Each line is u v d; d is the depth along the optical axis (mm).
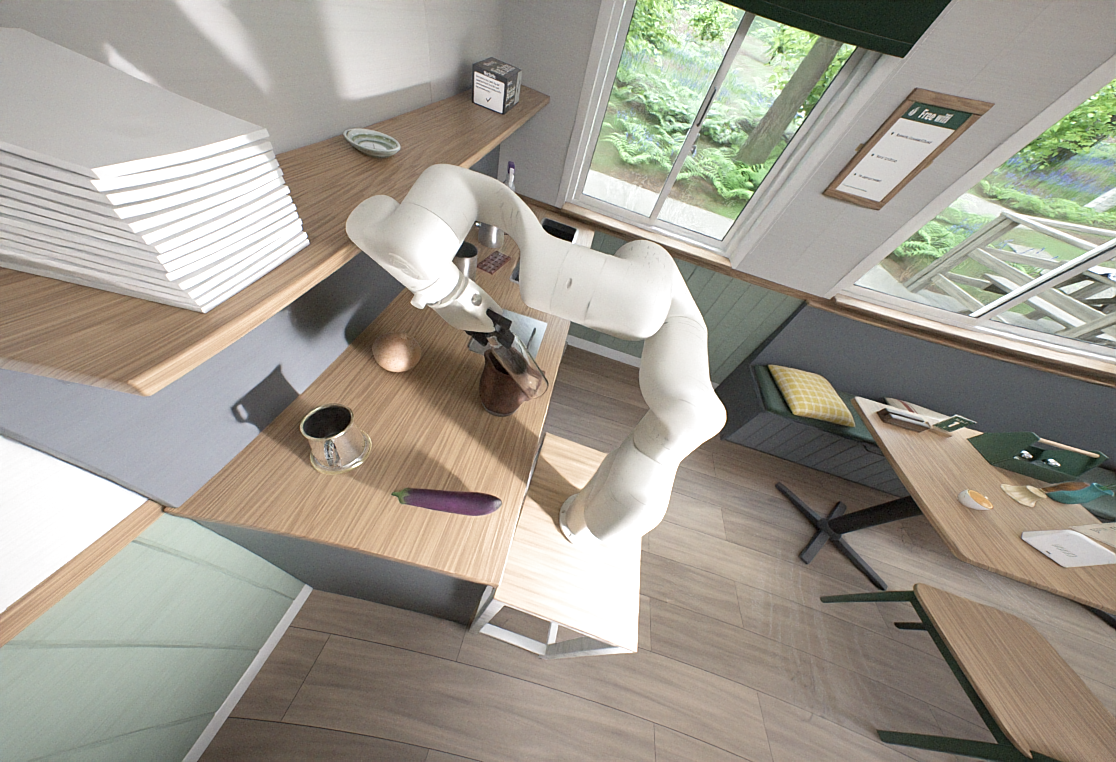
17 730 605
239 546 840
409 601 1121
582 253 351
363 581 969
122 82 356
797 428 2026
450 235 382
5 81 308
